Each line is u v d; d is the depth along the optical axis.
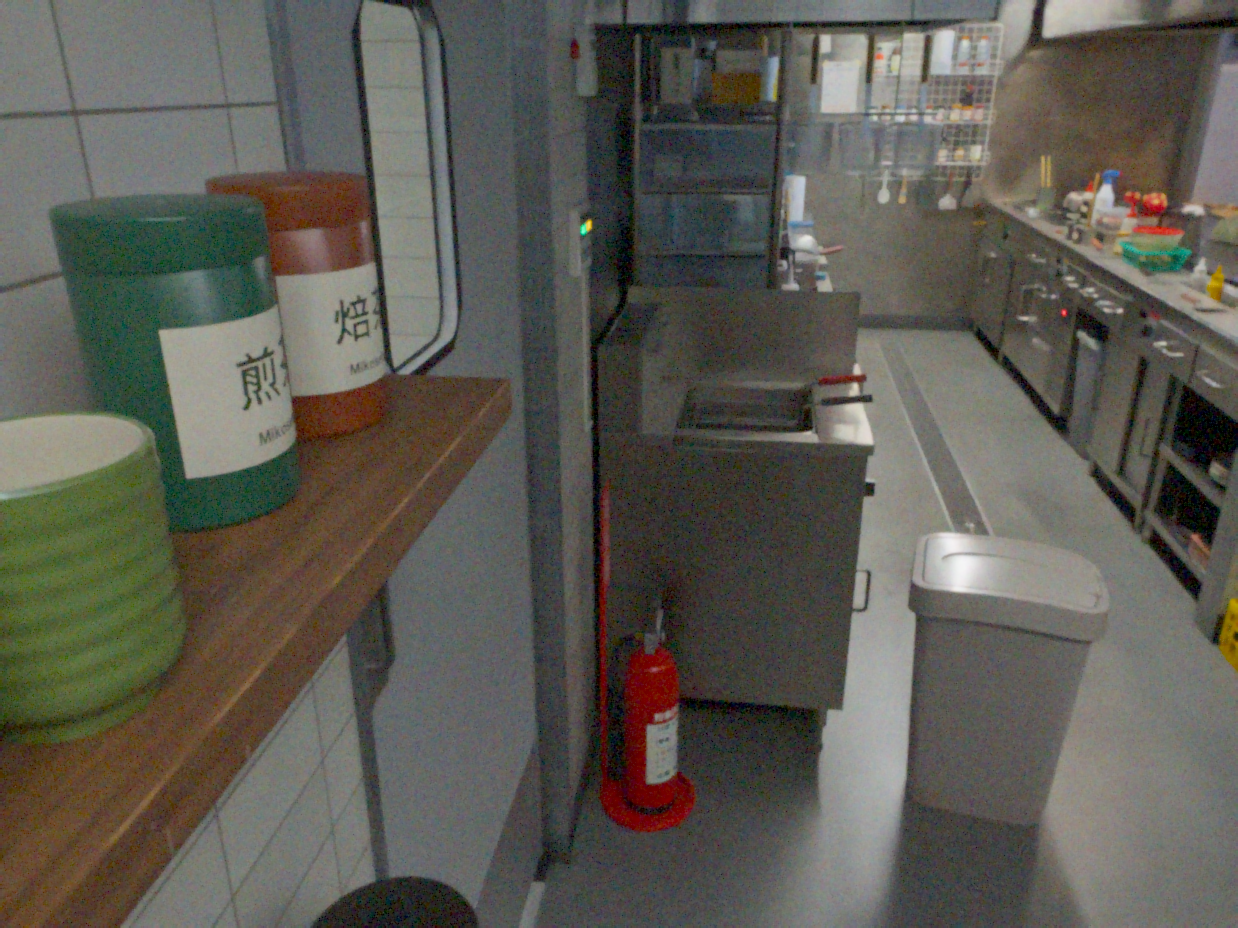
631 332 2.241
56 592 0.249
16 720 0.258
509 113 1.511
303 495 0.433
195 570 0.368
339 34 0.906
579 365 1.953
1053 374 4.775
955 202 6.179
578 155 1.832
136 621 0.267
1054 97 5.932
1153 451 3.482
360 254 0.486
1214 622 2.920
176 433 0.380
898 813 2.261
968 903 2.018
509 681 1.703
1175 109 5.868
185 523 0.394
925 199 6.207
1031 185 6.131
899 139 2.724
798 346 2.516
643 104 2.380
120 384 0.373
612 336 2.198
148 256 0.354
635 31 2.514
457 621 1.372
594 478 2.217
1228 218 4.562
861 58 5.998
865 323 6.595
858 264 6.457
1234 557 2.834
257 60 0.670
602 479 2.234
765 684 2.378
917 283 6.450
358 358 0.497
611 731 2.542
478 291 1.392
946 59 5.823
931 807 2.280
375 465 0.467
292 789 0.778
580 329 1.944
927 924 1.969
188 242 0.358
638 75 2.350
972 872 2.096
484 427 0.548
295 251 0.462
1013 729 2.123
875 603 3.157
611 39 2.143
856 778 2.372
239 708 0.295
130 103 0.540
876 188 6.265
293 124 0.712
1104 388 3.998
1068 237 4.610
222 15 0.625
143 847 0.251
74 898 0.226
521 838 1.863
